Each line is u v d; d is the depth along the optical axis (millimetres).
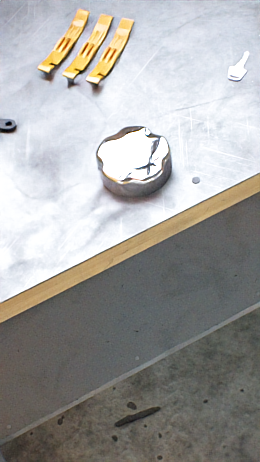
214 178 1147
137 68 1256
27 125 1220
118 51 1267
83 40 1293
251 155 1161
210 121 1196
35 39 1303
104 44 1286
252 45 1260
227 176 1147
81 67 1257
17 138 1210
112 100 1230
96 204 1142
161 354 1714
